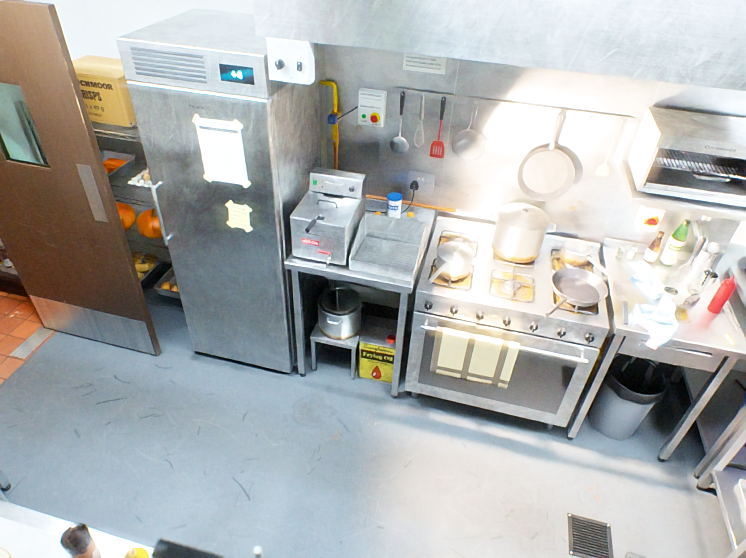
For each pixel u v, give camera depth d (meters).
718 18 1.465
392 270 2.507
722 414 2.822
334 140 2.830
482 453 2.800
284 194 2.483
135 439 2.786
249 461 2.709
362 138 2.844
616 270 2.657
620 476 2.723
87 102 2.719
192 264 2.787
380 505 2.549
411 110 2.679
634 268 2.672
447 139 2.721
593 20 1.546
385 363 3.047
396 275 2.519
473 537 2.443
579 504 2.592
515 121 2.575
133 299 2.971
